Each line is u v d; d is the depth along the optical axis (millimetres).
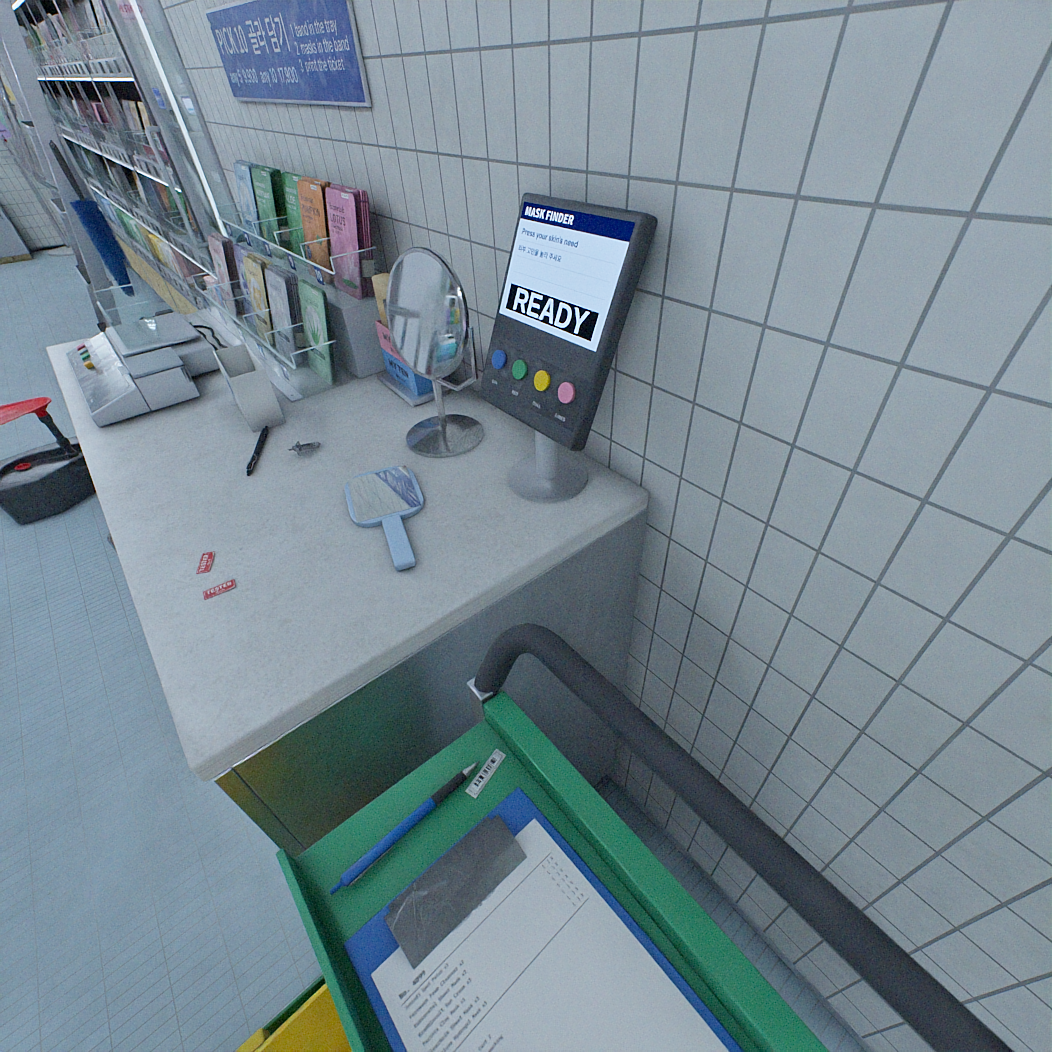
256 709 515
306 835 636
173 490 797
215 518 741
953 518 456
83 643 1742
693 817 1084
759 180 454
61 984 1097
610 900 384
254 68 1085
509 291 659
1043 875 547
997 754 523
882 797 662
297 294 1038
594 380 585
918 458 456
